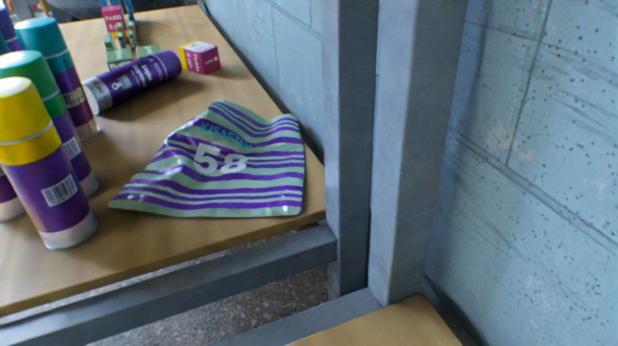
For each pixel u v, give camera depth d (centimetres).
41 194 48.7
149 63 89.5
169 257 52.2
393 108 33.7
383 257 43.1
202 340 67.9
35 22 66.3
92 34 130.1
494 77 32.4
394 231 39.4
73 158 58.7
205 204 59.2
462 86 36.1
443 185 42.6
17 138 44.6
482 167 36.4
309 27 65.6
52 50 67.0
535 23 27.8
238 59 106.5
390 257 41.6
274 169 65.8
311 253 55.3
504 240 36.1
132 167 68.5
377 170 39.3
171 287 50.4
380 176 39.0
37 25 64.8
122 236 55.3
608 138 25.1
